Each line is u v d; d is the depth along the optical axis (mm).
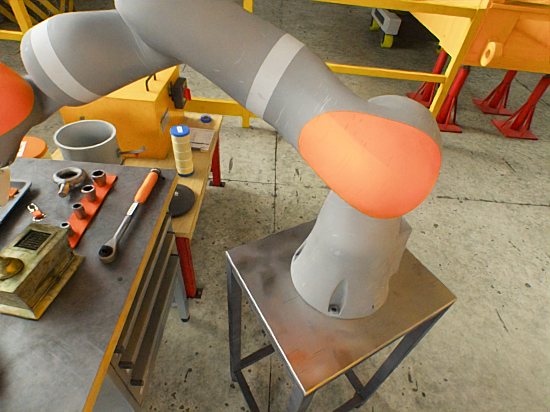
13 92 582
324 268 677
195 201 1453
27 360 595
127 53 554
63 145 1221
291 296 746
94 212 862
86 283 718
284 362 665
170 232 1072
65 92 550
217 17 450
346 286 675
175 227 1333
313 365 640
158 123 1520
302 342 671
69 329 643
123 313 691
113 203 900
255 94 500
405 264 845
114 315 671
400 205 465
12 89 579
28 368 586
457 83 3045
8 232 796
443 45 2940
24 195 890
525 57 2886
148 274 849
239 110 2838
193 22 444
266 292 747
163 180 988
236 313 1000
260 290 749
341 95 467
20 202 870
